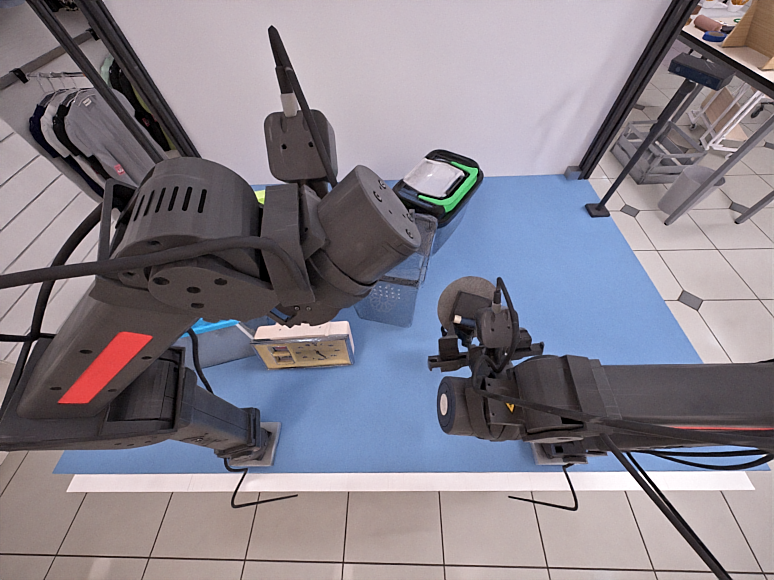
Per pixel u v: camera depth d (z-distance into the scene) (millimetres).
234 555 1149
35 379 204
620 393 252
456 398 301
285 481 576
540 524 1167
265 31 737
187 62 791
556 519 1174
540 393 263
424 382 673
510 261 864
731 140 2614
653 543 1123
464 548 1135
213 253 134
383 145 992
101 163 1589
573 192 1028
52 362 182
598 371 260
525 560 1110
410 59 787
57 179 1353
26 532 1215
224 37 747
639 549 1115
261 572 1119
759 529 1134
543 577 1082
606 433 227
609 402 245
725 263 1855
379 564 1120
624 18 718
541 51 774
